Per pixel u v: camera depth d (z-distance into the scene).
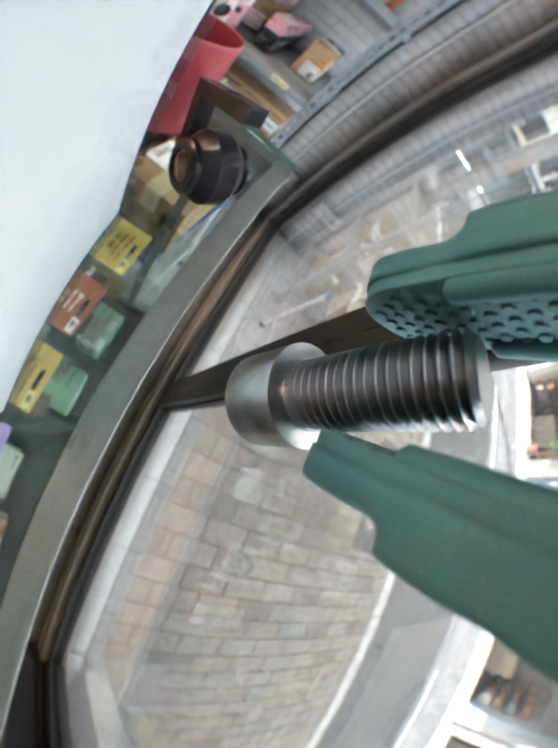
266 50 0.527
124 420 1.000
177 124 0.188
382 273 0.053
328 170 1.033
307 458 0.056
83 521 0.854
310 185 1.130
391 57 0.592
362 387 0.056
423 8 0.261
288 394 0.072
